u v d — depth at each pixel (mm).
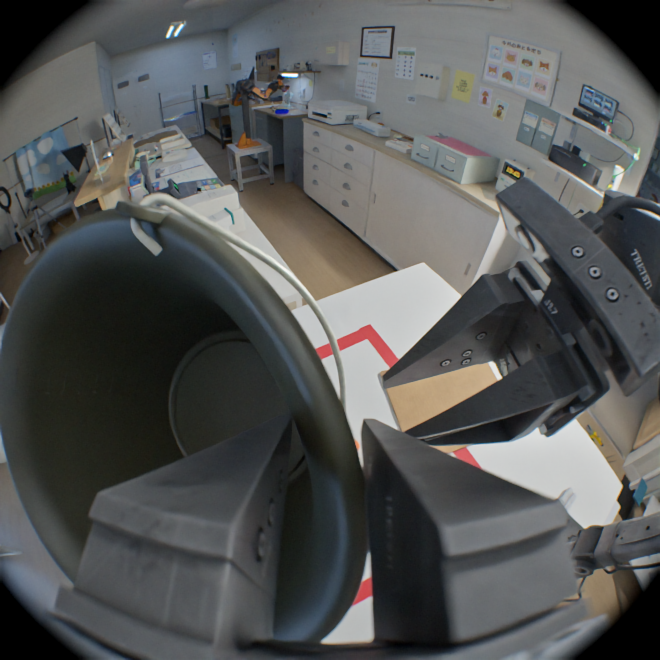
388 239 2018
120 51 2778
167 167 1649
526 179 129
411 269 887
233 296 118
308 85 2591
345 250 2293
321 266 2153
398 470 64
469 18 907
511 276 171
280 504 88
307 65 2220
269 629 55
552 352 133
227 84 4202
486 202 1193
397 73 1628
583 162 821
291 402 118
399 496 60
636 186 716
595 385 112
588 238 96
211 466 58
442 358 183
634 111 514
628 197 91
